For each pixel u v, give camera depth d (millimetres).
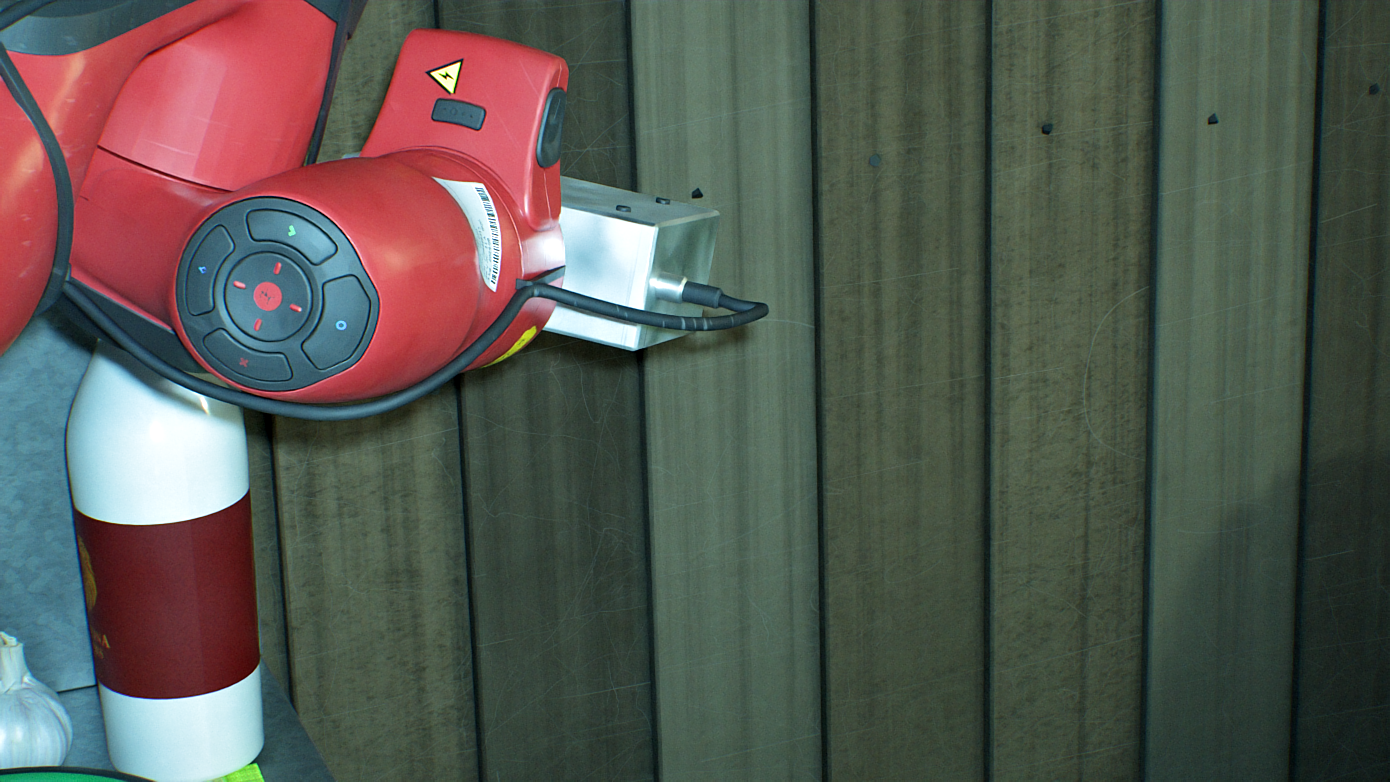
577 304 1314
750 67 1884
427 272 1235
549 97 1334
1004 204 1964
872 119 1918
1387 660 2180
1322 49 2006
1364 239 2061
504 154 1330
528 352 1894
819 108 1902
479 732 1965
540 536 1936
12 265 1065
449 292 1251
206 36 1242
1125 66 1968
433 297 1240
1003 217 1966
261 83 1255
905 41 1911
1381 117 2036
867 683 2045
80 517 1597
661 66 1861
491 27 1820
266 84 1256
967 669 2073
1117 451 2056
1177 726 2135
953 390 2002
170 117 1251
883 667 2046
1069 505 2054
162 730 1616
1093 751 2125
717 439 1954
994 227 1967
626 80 1865
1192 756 2149
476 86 1337
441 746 1964
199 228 1212
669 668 1991
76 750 1670
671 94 1869
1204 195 2011
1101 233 1999
